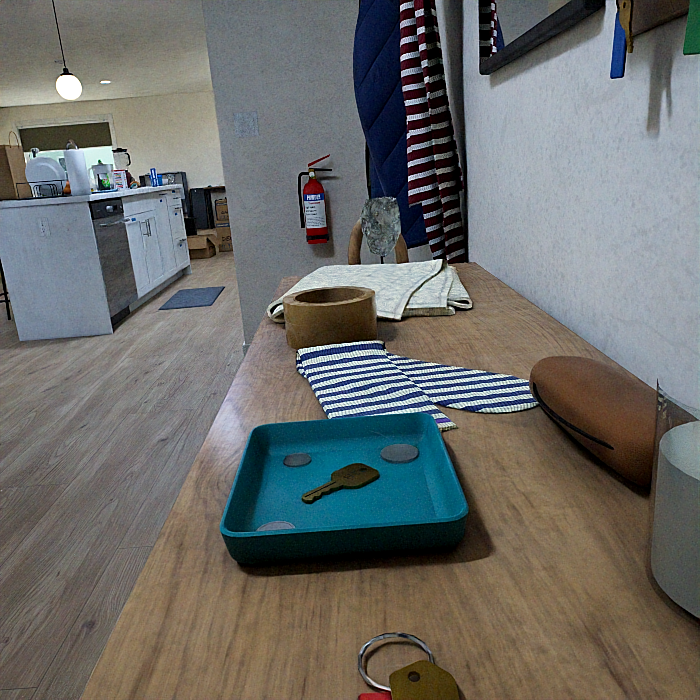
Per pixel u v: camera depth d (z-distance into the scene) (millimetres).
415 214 1506
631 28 454
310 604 270
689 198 454
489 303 783
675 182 472
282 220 3138
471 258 1250
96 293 4118
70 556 1718
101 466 2249
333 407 479
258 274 3213
